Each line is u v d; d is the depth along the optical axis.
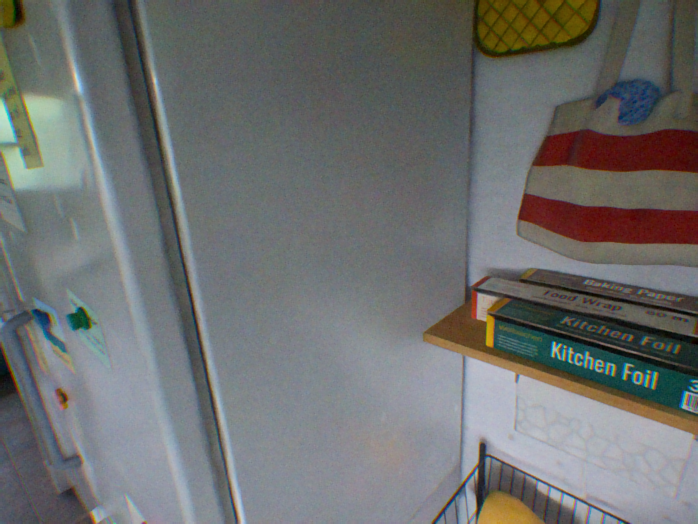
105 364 0.495
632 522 0.818
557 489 0.867
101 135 0.329
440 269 0.763
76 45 0.308
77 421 0.778
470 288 0.910
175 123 0.369
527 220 0.740
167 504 0.493
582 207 0.644
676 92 0.555
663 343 0.523
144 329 0.383
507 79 0.738
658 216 0.593
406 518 0.843
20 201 0.557
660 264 0.627
